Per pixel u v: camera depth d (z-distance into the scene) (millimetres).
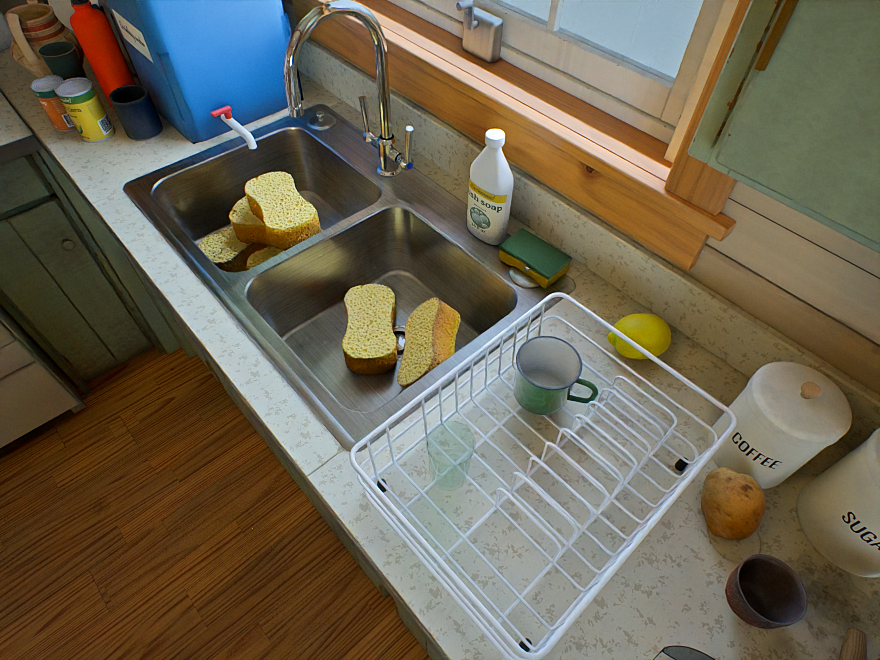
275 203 1120
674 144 830
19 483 1696
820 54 304
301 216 1094
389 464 751
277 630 1459
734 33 633
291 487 1702
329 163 1277
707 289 858
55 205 1438
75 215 1507
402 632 1461
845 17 287
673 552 708
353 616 1483
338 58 1299
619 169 840
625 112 907
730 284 832
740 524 678
